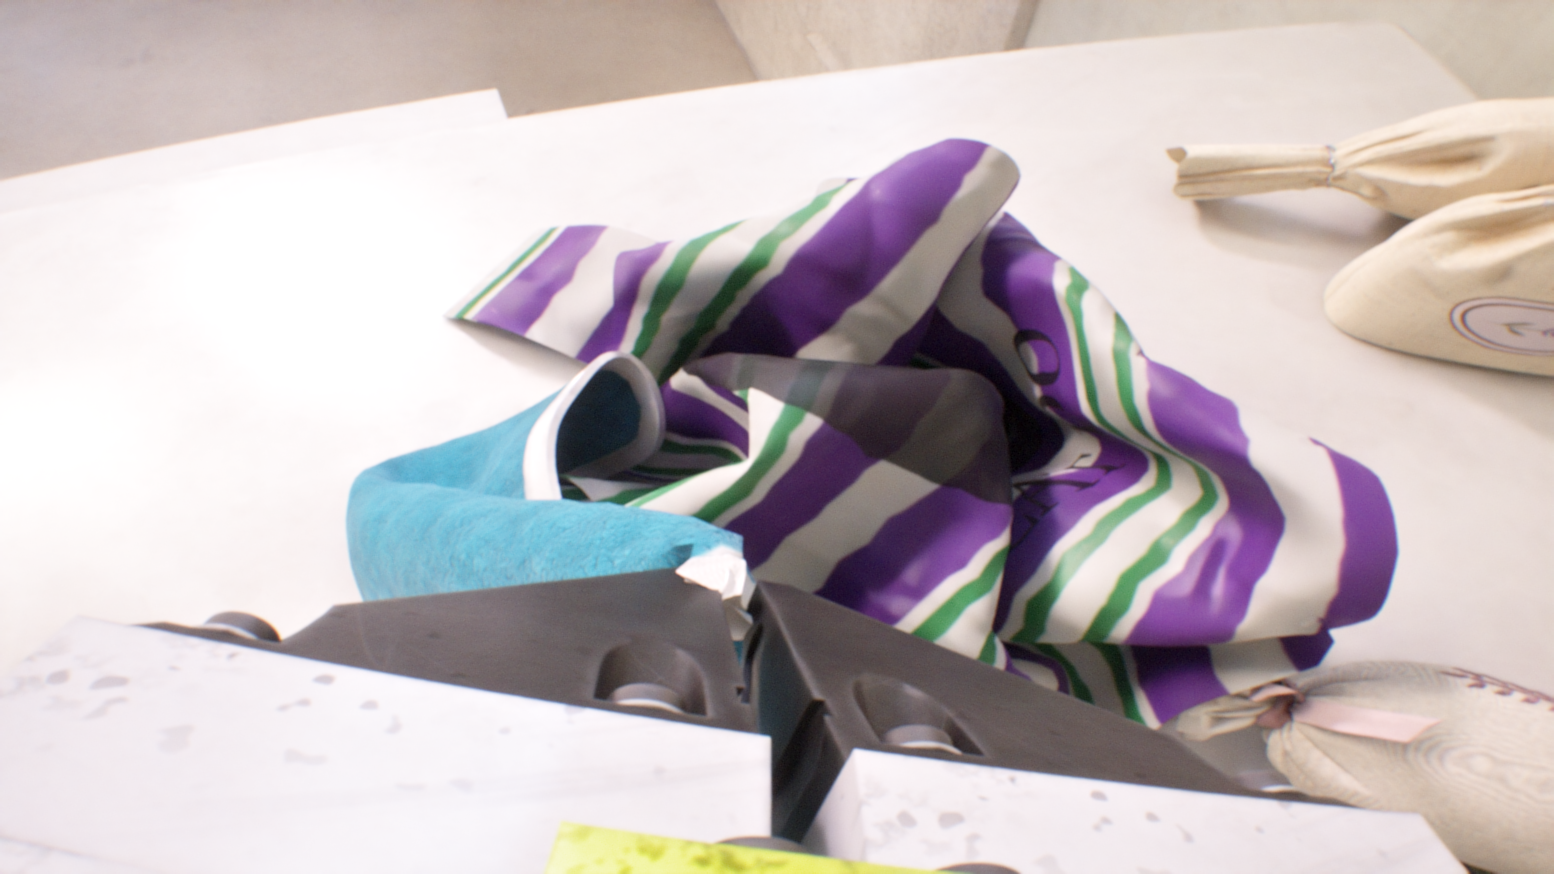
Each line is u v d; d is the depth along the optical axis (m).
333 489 0.276
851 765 0.065
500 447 0.252
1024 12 0.778
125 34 1.591
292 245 0.320
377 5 1.640
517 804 0.054
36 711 0.051
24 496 0.270
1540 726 0.204
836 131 0.356
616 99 1.532
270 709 0.057
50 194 0.350
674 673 0.084
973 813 0.062
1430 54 0.406
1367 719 0.201
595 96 1.534
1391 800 0.206
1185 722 0.233
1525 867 0.203
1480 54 0.432
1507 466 0.297
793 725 0.085
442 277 0.315
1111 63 0.385
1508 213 0.265
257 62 1.556
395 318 0.307
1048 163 0.353
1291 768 0.225
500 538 0.171
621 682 0.082
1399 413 0.305
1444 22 0.443
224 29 1.600
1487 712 0.206
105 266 0.313
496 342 0.304
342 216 0.327
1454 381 0.313
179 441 0.282
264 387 0.292
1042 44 0.788
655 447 0.260
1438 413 0.306
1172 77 0.382
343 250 0.320
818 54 1.289
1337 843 0.065
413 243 0.322
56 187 0.352
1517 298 0.276
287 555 0.266
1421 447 0.299
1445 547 0.282
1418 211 0.315
